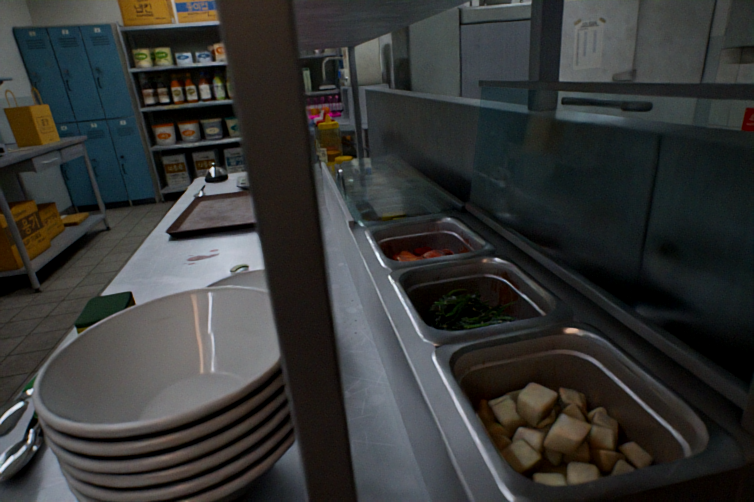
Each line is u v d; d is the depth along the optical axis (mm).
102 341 407
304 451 213
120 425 284
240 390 308
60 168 4804
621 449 356
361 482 414
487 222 684
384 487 407
